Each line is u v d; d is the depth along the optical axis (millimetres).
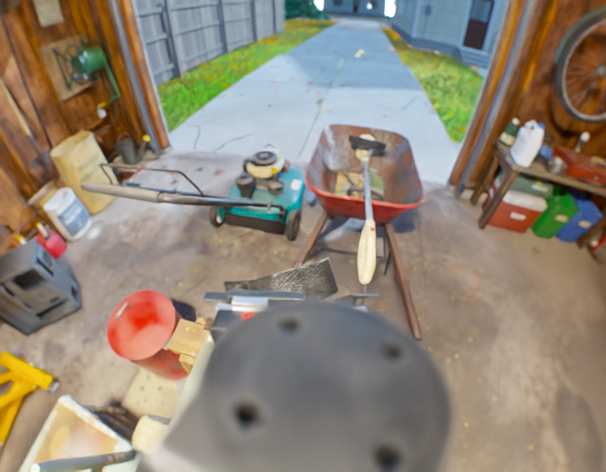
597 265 1426
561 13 927
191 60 5273
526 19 954
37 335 1156
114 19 1474
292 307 75
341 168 1594
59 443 512
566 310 1213
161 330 886
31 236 1613
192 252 1639
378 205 1088
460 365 1094
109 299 1376
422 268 1525
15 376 921
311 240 1208
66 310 1267
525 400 909
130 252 1635
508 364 1055
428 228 1760
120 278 1485
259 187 1753
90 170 1716
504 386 981
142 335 860
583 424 746
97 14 1585
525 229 1655
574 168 1199
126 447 549
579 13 876
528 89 1341
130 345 832
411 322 871
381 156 1604
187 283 1476
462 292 1389
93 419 590
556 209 1441
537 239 1653
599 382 863
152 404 991
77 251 1633
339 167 1624
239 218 1687
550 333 1130
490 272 1473
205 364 53
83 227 1734
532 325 1185
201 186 2123
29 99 1417
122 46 1641
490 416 894
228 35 6486
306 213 1878
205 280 1493
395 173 1512
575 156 1273
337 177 1583
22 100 1362
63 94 1633
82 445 525
